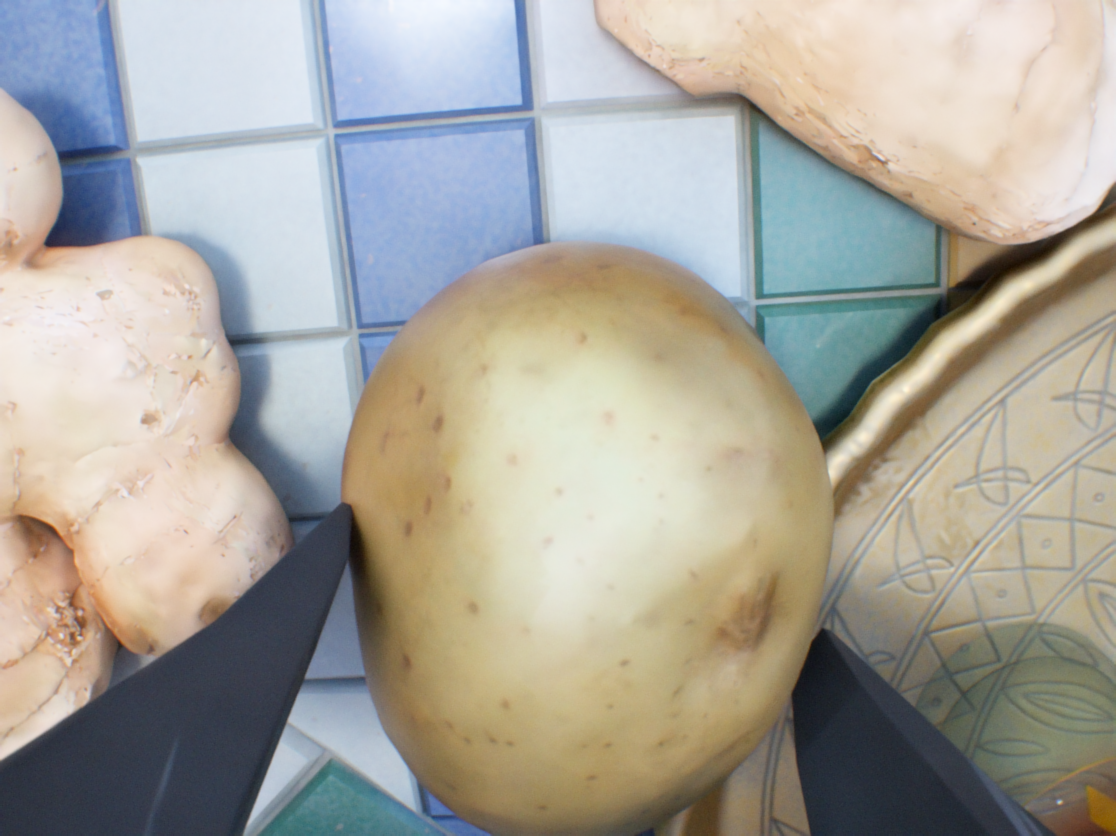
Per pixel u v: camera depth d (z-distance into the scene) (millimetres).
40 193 163
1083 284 192
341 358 201
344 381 203
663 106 189
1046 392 201
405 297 197
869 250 195
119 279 169
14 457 165
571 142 189
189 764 89
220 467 182
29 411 163
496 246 195
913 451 204
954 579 213
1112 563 212
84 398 165
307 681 224
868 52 150
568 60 185
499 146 189
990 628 216
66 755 84
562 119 189
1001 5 146
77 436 167
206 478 179
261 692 102
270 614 115
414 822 235
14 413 162
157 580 174
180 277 173
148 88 185
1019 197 160
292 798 234
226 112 187
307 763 229
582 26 183
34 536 187
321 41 185
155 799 83
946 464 205
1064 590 214
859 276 197
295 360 201
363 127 190
